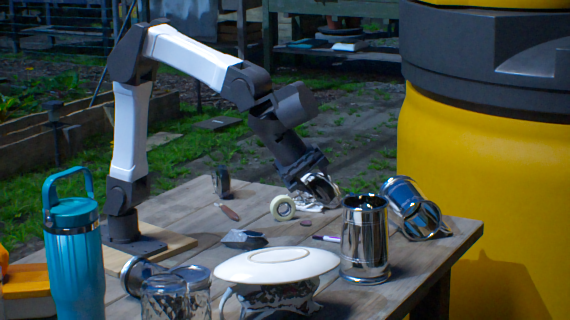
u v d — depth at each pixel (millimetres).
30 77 6931
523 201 1973
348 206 1601
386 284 1627
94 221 1331
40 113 5608
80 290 1332
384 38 9476
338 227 1913
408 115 2281
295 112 1520
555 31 1963
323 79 7253
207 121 5860
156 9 7844
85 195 4522
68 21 11485
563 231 1952
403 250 1782
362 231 1599
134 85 1649
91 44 9517
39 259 1761
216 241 1849
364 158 5184
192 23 7685
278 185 4715
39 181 4766
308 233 1882
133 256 1736
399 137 2338
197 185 2207
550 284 1996
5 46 9585
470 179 2047
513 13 1954
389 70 7729
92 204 1350
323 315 1511
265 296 1439
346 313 1517
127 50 1620
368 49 7415
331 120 6055
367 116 6151
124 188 1725
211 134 5697
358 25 9431
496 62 1939
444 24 2022
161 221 1965
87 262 1327
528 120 1958
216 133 5722
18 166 4966
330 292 1599
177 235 1842
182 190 2172
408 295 1584
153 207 2055
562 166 1919
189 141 5555
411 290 1600
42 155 5123
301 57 7965
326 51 7348
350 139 5570
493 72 1943
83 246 1317
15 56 8887
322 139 5604
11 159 4913
